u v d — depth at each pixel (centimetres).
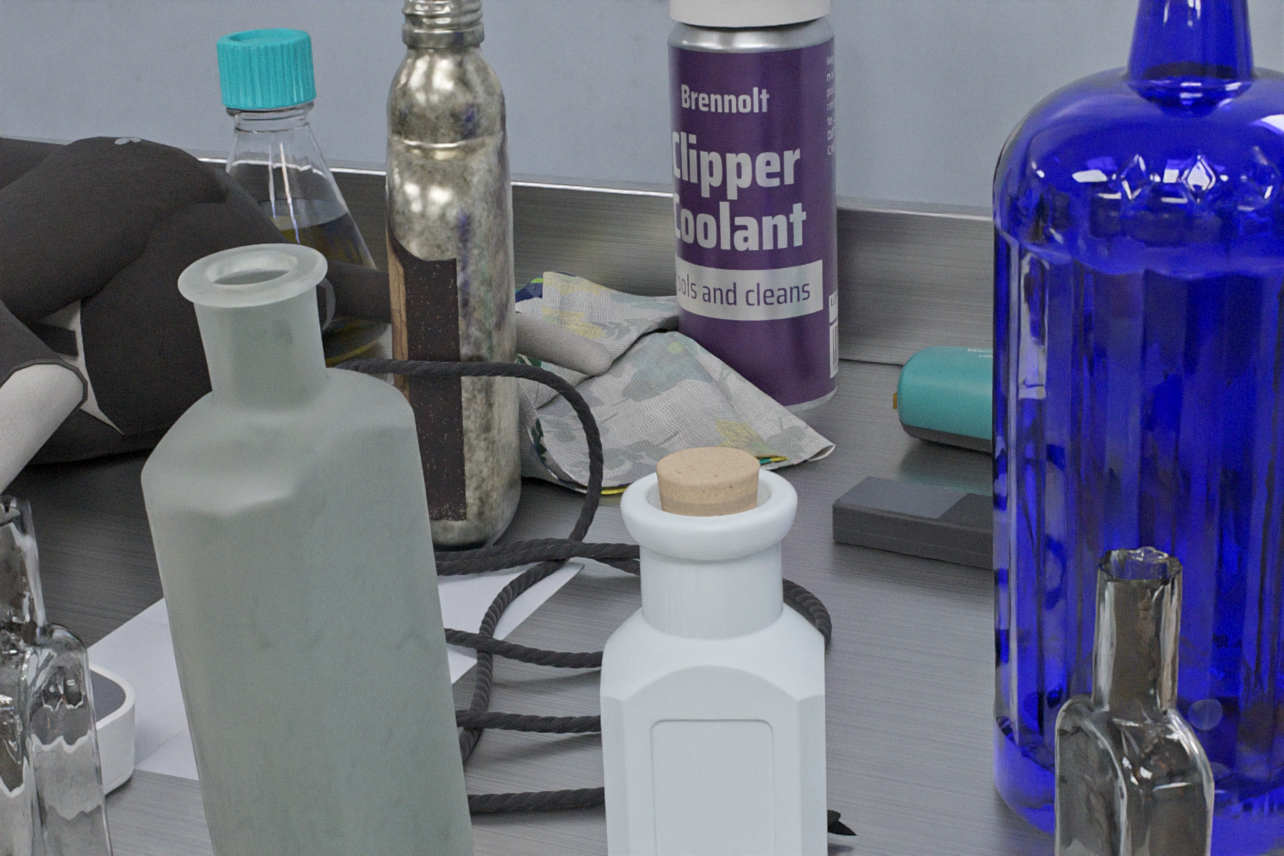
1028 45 96.1
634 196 101.8
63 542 83.9
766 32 88.7
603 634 74.4
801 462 88.2
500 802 63.4
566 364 83.9
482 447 78.8
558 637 74.4
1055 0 95.0
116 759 65.2
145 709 70.6
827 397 94.8
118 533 84.5
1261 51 92.1
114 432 89.7
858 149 100.9
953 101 98.3
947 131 98.9
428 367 76.9
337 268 92.0
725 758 53.0
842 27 99.4
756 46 88.5
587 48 105.1
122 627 76.5
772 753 52.9
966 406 87.2
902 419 89.1
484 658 71.9
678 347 93.6
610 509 84.7
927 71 98.4
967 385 87.1
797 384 93.4
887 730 67.3
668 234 101.7
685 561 51.9
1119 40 94.4
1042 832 61.5
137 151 90.0
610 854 54.6
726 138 89.9
